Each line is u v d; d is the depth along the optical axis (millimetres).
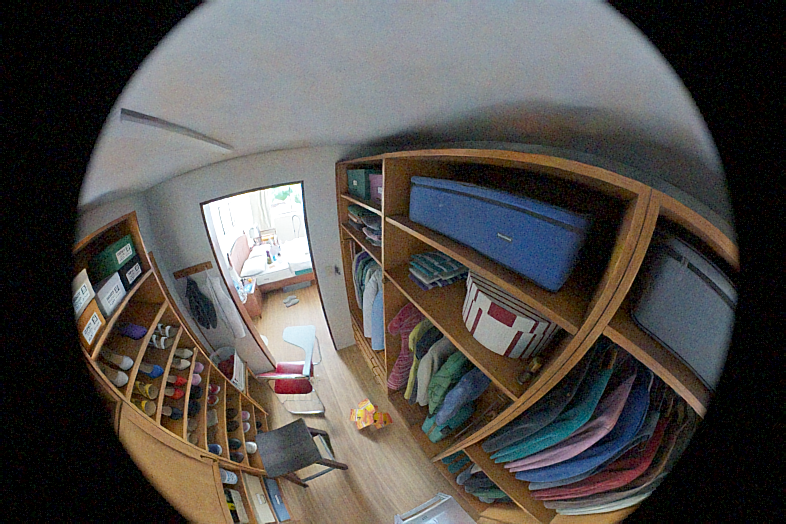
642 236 126
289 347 2203
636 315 173
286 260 3274
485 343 531
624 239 164
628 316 195
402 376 1343
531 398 331
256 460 707
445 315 662
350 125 689
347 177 1432
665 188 198
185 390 453
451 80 265
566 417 312
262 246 3586
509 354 487
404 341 1137
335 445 1235
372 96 375
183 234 834
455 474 979
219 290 1129
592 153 415
